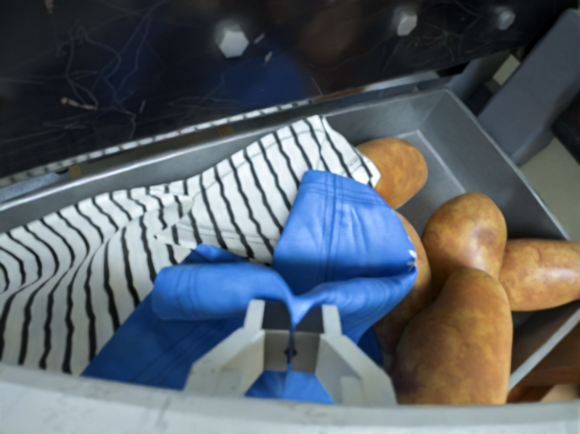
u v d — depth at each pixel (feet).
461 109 0.920
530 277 0.668
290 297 0.344
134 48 0.336
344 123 0.856
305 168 0.685
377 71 0.573
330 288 0.384
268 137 0.720
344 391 0.249
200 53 0.383
